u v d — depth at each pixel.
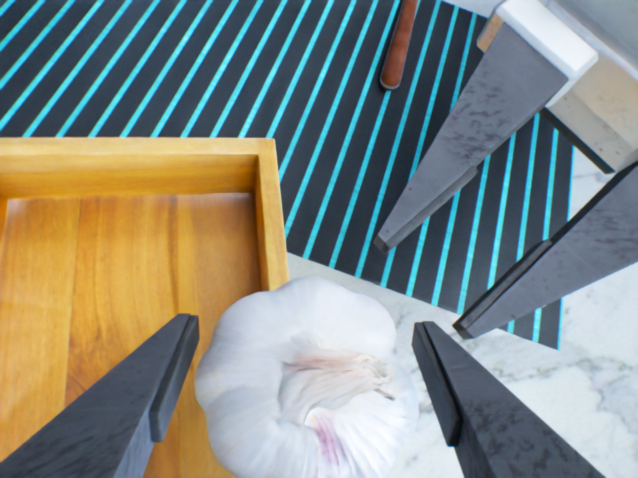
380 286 0.277
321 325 0.094
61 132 0.279
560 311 0.291
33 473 0.065
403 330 0.269
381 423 0.092
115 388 0.083
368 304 0.106
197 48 0.324
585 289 0.302
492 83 0.124
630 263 0.113
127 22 0.322
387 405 0.092
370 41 0.356
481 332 0.109
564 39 0.126
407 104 0.337
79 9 0.319
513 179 0.327
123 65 0.307
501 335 0.279
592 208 0.116
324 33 0.351
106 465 0.067
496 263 0.296
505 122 0.122
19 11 0.310
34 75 0.292
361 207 0.295
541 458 0.073
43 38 0.304
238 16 0.342
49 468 0.066
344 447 0.088
